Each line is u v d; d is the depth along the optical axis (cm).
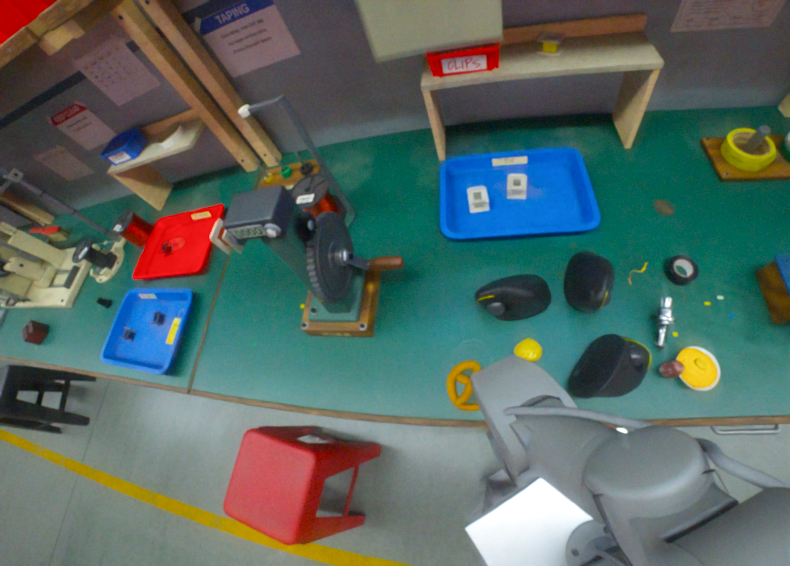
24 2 43.5
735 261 50.4
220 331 73.2
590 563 37.4
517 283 52.3
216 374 68.3
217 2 57.4
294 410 60.2
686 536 11.2
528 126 77.0
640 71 54.6
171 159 101.5
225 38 64.4
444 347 58.6
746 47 53.6
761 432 44.8
